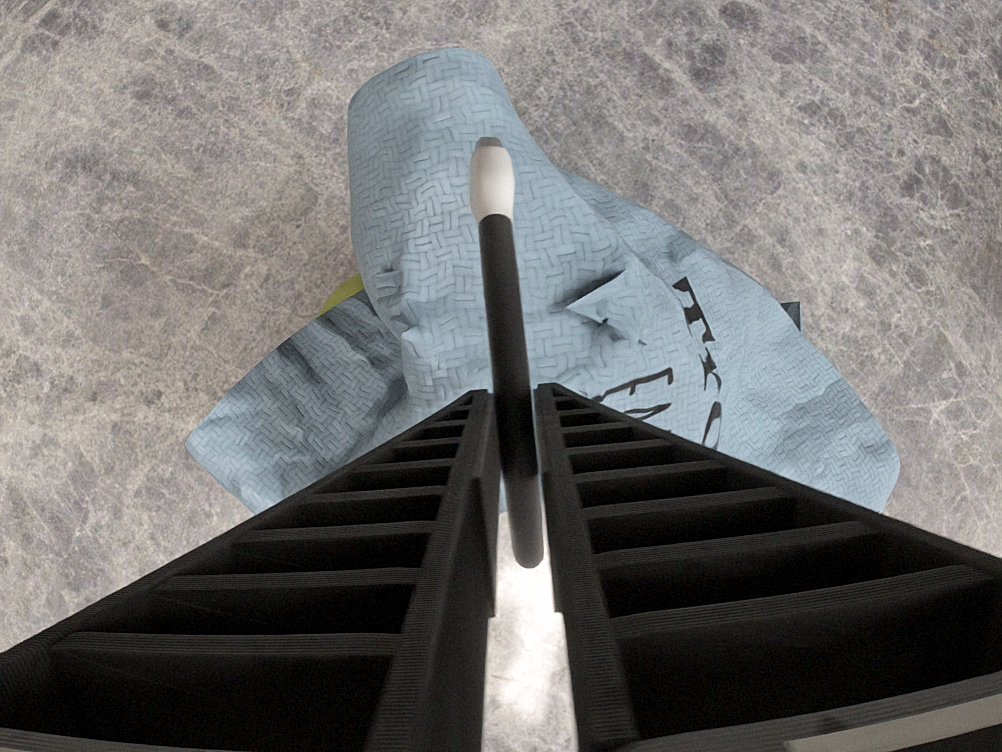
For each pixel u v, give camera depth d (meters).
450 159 0.189
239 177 0.383
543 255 0.193
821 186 0.376
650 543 0.066
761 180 0.377
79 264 0.383
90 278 0.382
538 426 0.106
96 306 0.381
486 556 0.087
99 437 0.377
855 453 0.283
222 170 0.384
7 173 0.388
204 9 0.390
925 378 0.369
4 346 0.381
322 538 0.067
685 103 0.380
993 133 0.376
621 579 0.055
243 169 0.383
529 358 0.194
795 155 0.377
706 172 0.378
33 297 0.382
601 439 0.098
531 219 0.191
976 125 0.377
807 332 0.372
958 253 0.372
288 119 0.385
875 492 0.281
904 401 0.368
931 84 0.379
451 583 0.057
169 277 0.381
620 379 0.200
